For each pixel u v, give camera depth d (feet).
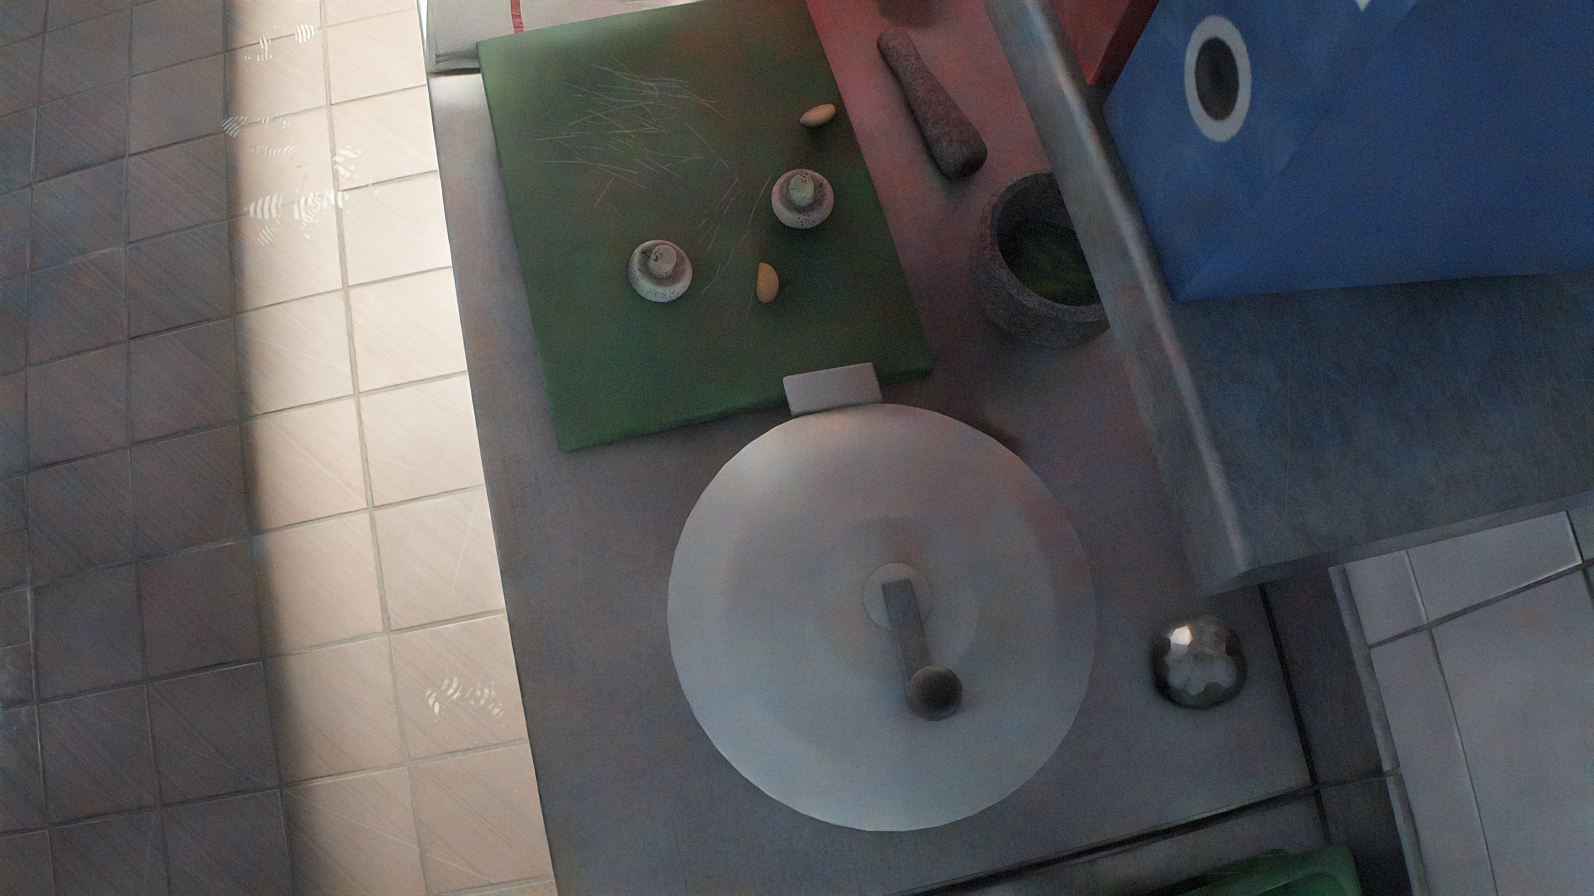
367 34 6.686
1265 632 2.758
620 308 2.881
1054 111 1.204
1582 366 1.088
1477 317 1.099
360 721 5.651
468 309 2.955
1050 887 2.606
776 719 2.132
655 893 2.603
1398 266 1.062
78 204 6.395
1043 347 2.942
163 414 6.052
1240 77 0.877
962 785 2.124
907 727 2.116
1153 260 1.104
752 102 3.035
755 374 2.841
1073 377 2.922
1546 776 1.863
